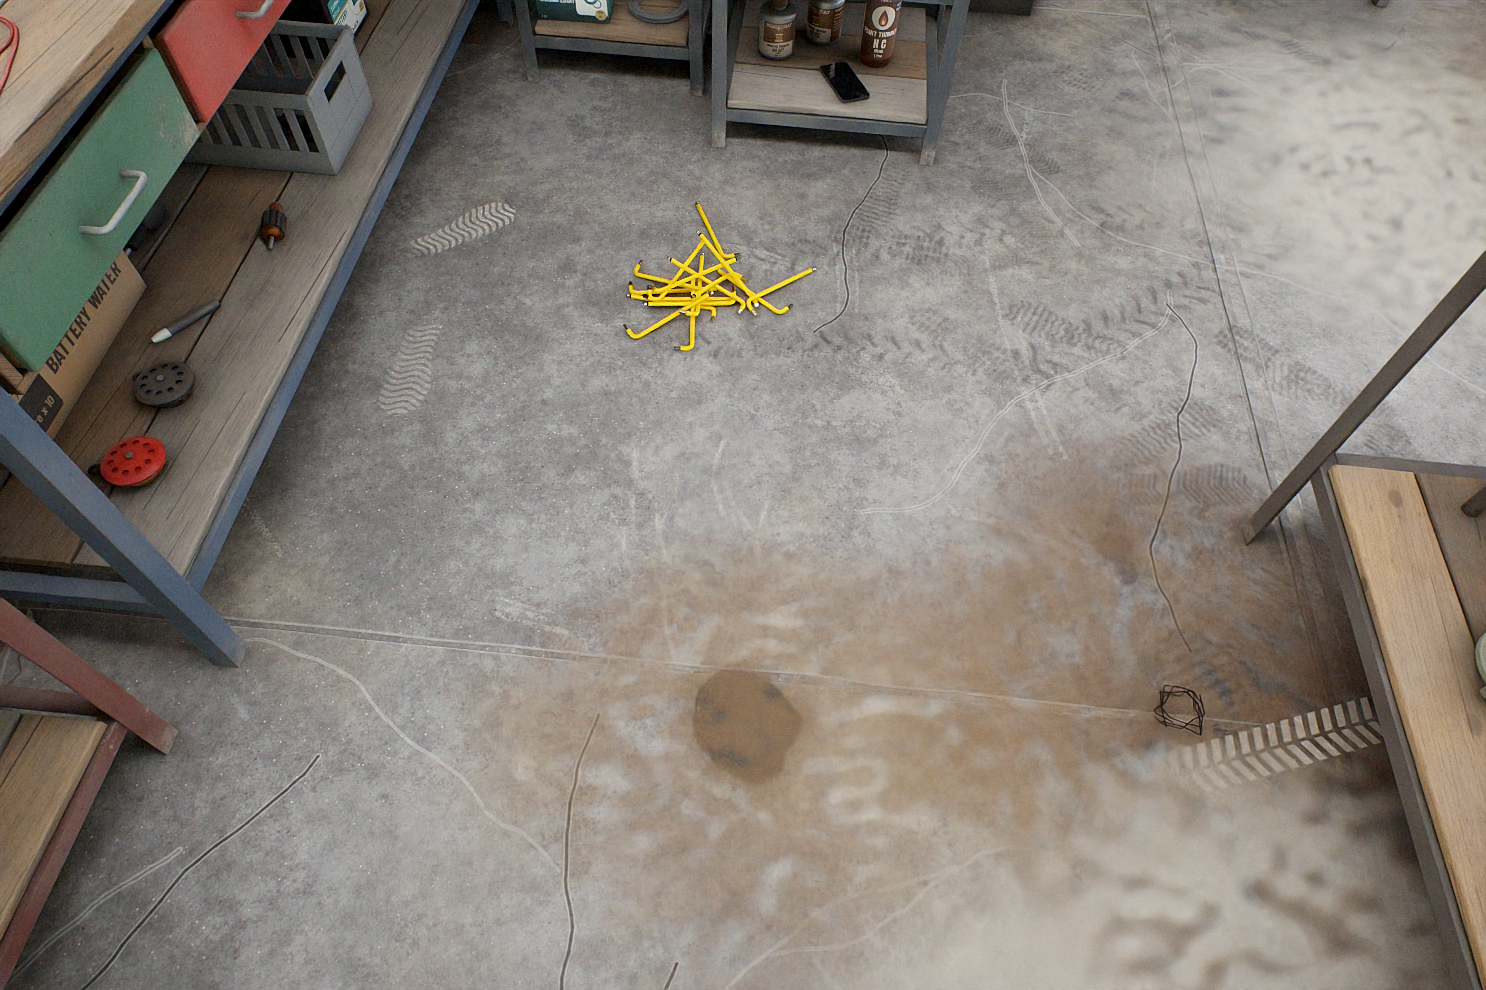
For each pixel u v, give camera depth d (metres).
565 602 1.597
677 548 1.662
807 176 2.236
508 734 1.468
